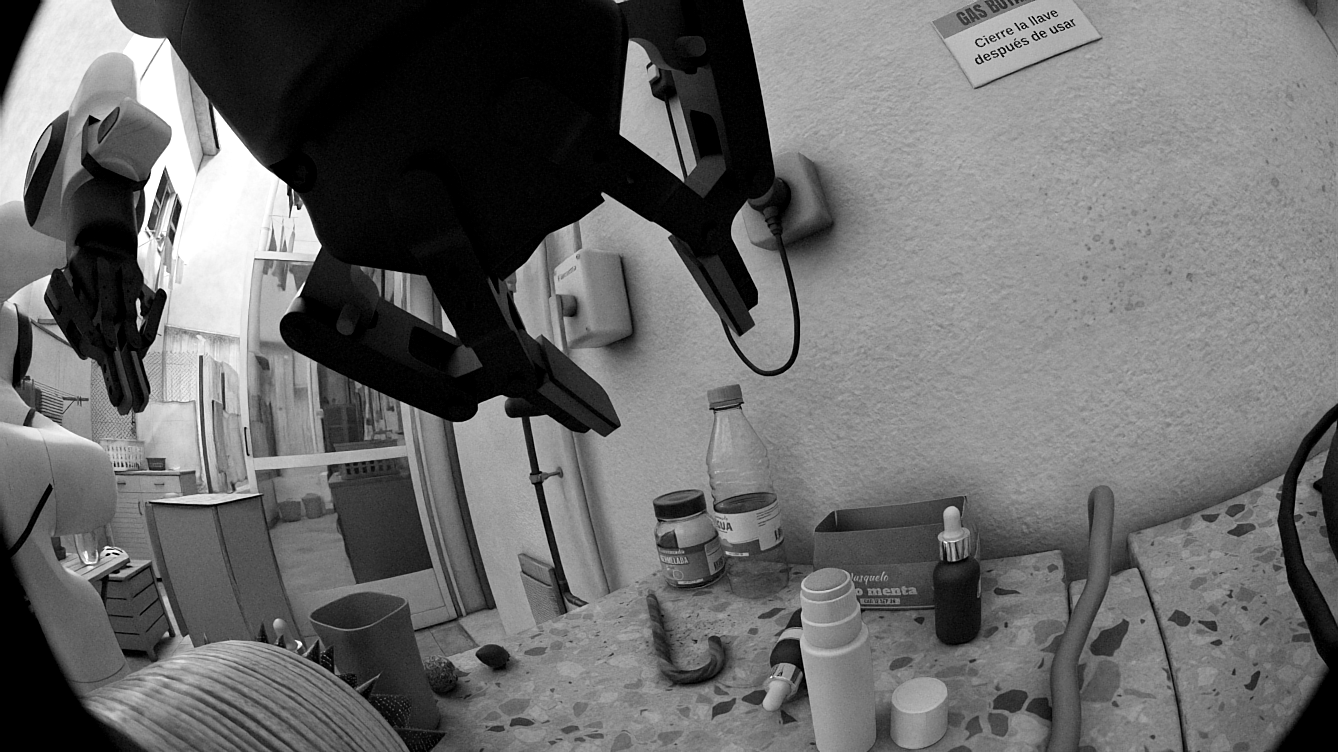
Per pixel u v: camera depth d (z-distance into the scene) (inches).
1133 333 8.00
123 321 3.41
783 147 16.78
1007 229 10.97
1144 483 7.19
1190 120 5.62
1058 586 6.93
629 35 3.02
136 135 3.05
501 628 61.64
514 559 37.08
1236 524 3.31
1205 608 2.38
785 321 16.80
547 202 3.33
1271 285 3.83
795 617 9.36
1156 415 7.21
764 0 17.11
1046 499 9.63
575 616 13.32
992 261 11.38
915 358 13.22
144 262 94.84
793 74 16.29
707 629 11.36
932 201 12.72
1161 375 7.20
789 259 16.69
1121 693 2.47
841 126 14.94
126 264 3.60
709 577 14.93
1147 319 7.64
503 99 2.43
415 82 2.27
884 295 14.03
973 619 6.86
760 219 15.74
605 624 12.52
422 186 2.47
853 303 14.84
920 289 13.12
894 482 13.47
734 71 3.33
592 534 24.81
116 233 3.09
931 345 12.84
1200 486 5.52
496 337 3.73
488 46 2.39
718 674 8.67
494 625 62.78
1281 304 3.48
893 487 13.47
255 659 2.00
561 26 2.55
